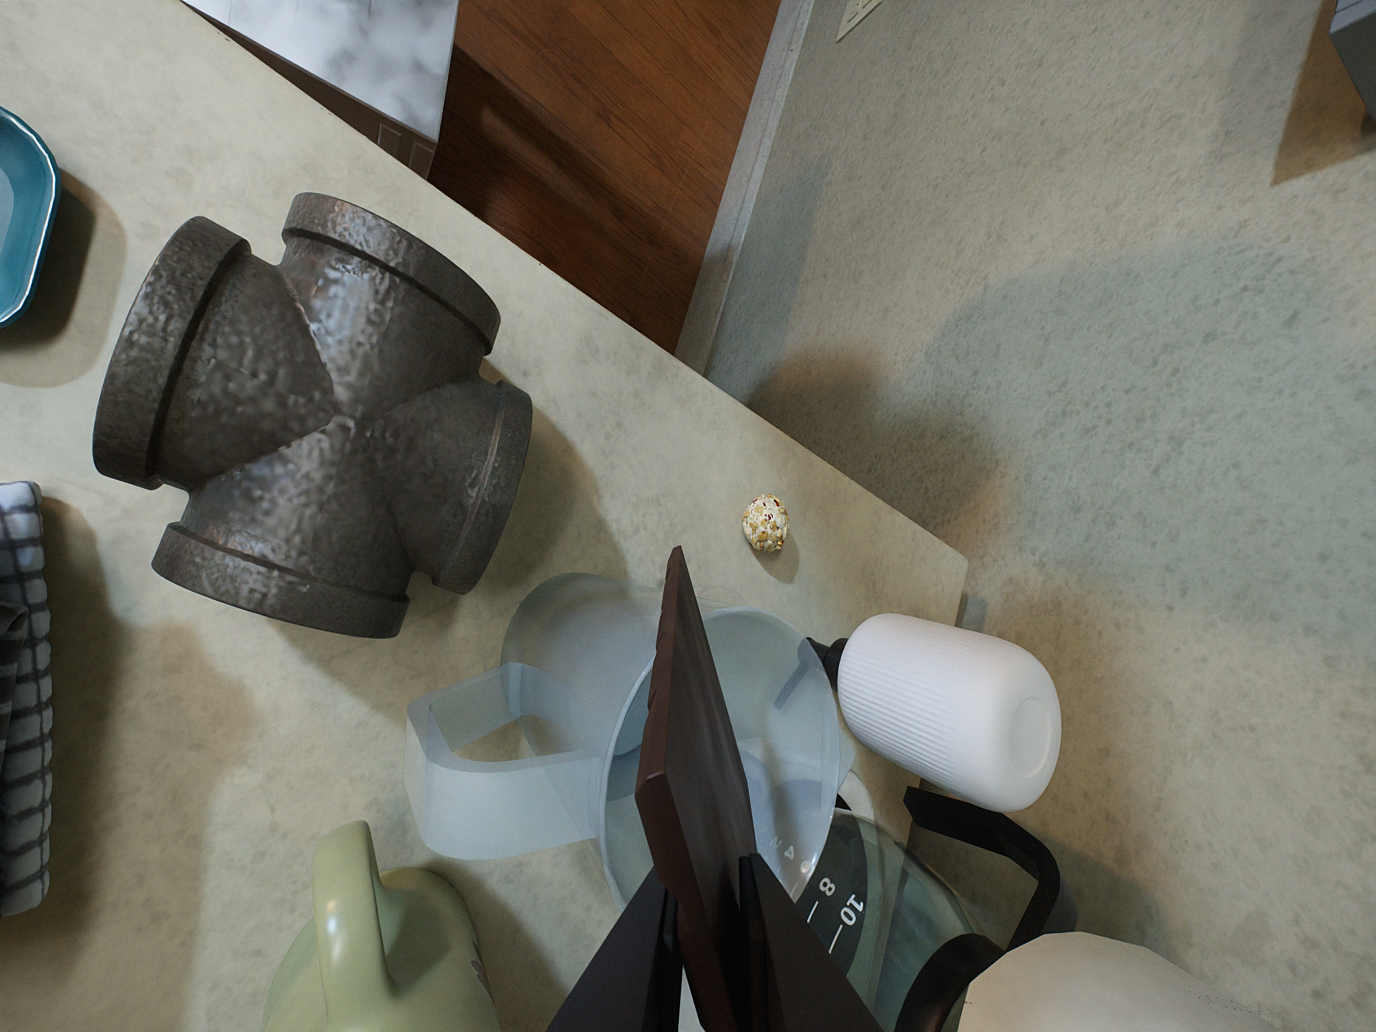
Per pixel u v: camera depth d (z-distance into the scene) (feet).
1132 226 2.059
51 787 0.924
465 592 1.018
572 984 1.337
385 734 1.152
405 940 0.986
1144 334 1.914
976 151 2.757
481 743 1.233
